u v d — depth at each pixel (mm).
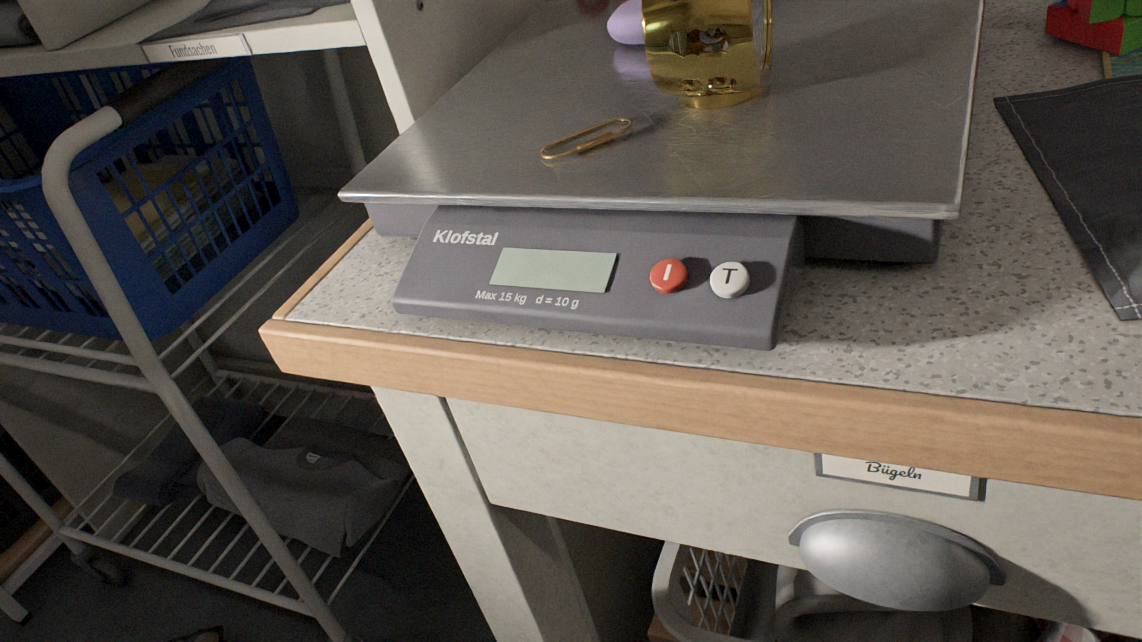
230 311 1665
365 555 1476
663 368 368
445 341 421
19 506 1558
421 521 1510
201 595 1488
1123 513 346
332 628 1201
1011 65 515
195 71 864
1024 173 422
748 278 359
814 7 542
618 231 402
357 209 1315
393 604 1380
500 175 452
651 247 390
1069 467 305
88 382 1556
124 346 1618
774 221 376
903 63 450
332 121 1214
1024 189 412
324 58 1067
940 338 344
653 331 370
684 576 1071
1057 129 445
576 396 393
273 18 639
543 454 488
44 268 959
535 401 408
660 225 396
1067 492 351
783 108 440
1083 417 297
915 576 392
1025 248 377
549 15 653
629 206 405
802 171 386
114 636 1457
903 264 387
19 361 1041
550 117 498
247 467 1377
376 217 495
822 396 334
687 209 392
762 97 455
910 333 351
